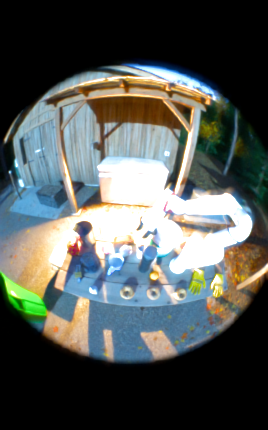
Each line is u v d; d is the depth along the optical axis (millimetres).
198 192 1981
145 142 2067
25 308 376
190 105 730
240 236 319
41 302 795
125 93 733
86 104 1423
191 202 562
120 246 824
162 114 1582
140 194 2191
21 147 1881
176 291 568
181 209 492
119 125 1840
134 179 1980
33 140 1817
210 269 669
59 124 962
